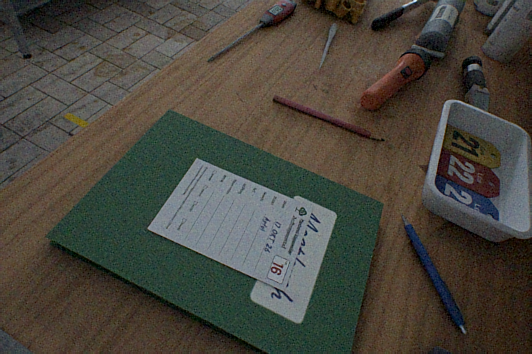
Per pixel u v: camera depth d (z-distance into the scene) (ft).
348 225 1.254
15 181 1.202
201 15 7.601
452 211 1.353
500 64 2.327
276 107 1.674
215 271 1.067
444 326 1.135
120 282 1.052
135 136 1.416
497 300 1.226
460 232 1.387
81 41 6.350
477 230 1.364
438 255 1.302
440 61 2.218
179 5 7.709
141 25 6.985
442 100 1.947
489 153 1.694
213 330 1.012
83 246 1.048
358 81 1.926
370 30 2.321
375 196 1.430
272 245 1.152
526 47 2.560
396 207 1.412
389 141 1.657
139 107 1.522
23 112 5.098
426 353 1.072
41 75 5.634
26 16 6.540
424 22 2.536
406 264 1.255
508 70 2.294
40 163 1.264
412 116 1.809
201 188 1.246
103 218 1.114
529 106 2.060
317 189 1.334
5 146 4.686
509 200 1.484
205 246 1.111
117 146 1.370
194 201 1.207
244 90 1.714
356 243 1.213
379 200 1.420
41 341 0.925
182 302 0.995
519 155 1.603
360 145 1.606
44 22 6.517
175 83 1.661
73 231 1.071
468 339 1.121
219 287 1.039
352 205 1.314
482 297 1.223
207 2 7.997
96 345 0.940
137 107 1.520
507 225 1.405
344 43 2.158
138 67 6.161
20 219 1.122
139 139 1.341
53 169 1.257
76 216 1.103
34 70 5.679
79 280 1.036
